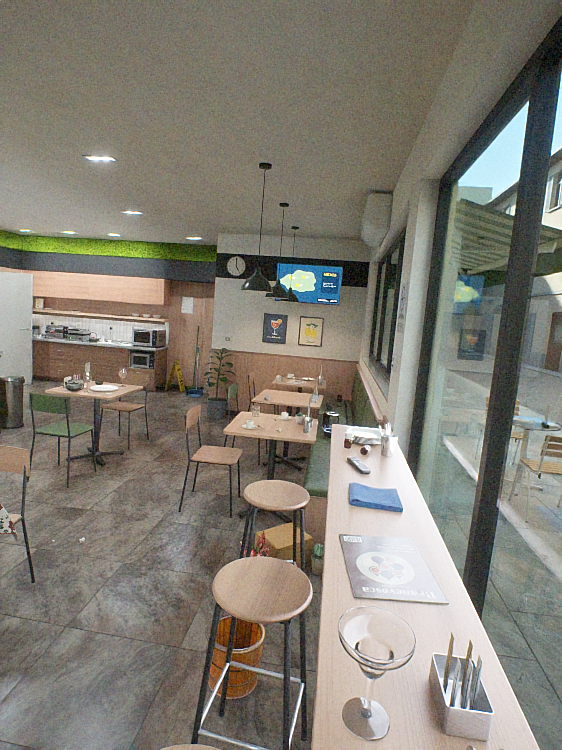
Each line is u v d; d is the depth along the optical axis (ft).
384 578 3.401
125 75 7.161
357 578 3.376
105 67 6.949
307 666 6.785
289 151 10.064
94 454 13.767
